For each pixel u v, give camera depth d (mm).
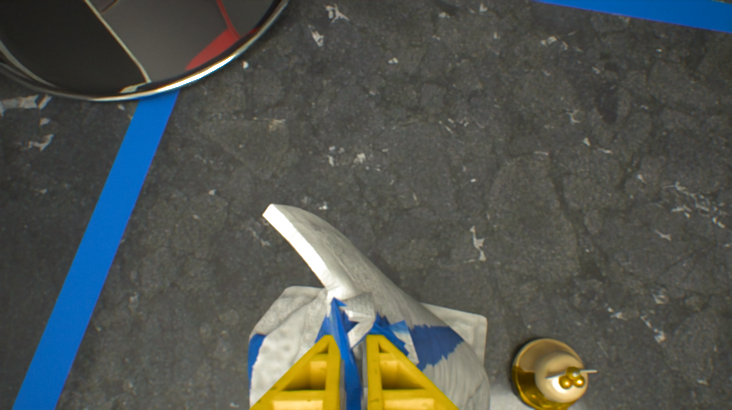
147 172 483
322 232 156
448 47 513
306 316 415
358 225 462
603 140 479
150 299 448
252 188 475
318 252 139
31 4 542
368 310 129
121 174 483
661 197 461
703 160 470
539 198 464
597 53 506
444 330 313
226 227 465
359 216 464
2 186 483
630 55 504
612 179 467
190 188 477
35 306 449
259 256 456
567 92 495
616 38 510
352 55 513
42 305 449
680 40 508
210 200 473
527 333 430
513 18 521
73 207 475
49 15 537
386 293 169
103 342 438
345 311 130
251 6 533
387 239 457
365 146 484
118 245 463
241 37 522
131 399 424
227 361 430
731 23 511
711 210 456
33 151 493
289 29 525
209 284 450
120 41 525
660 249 447
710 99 488
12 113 505
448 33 518
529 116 488
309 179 476
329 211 466
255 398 405
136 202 474
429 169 475
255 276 451
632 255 447
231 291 448
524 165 474
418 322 205
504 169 473
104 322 443
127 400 424
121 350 436
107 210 473
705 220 454
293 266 452
